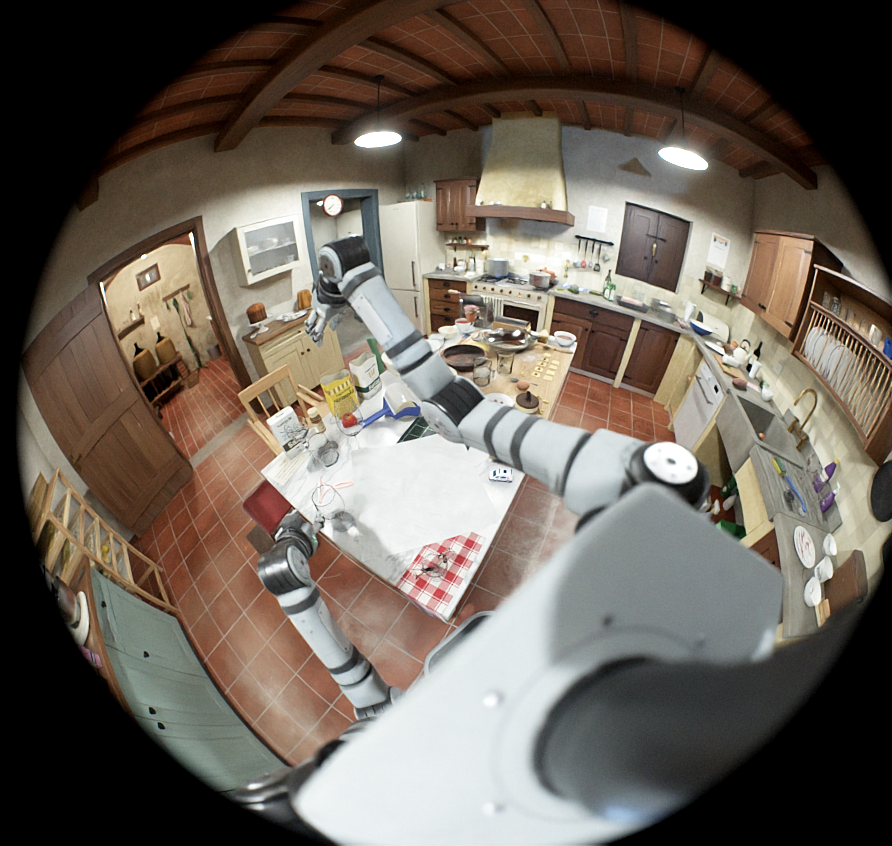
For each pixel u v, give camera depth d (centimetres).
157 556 96.5
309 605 27.0
